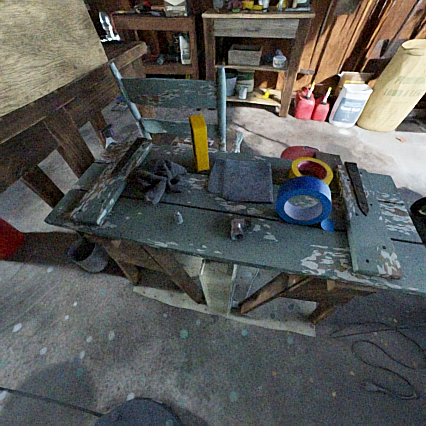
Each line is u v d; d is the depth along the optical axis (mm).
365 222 427
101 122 1156
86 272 1093
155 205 490
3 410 770
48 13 482
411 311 942
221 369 825
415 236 424
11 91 430
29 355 861
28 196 1462
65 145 589
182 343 888
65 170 1637
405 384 787
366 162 1633
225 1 1678
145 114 1006
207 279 545
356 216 437
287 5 1598
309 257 402
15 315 960
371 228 417
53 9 491
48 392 787
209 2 1819
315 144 1781
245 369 823
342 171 527
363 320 923
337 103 1843
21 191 1496
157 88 581
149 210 482
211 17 1516
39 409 762
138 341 891
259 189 505
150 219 466
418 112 2064
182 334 911
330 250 410
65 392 784
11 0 426
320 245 418
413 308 950
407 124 1992
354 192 481
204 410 744
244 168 552
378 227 418
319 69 2043
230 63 1795
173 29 1606
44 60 480
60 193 973
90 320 943
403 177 1519
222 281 539
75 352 862
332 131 1920
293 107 2120
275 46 1970
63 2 511
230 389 782
